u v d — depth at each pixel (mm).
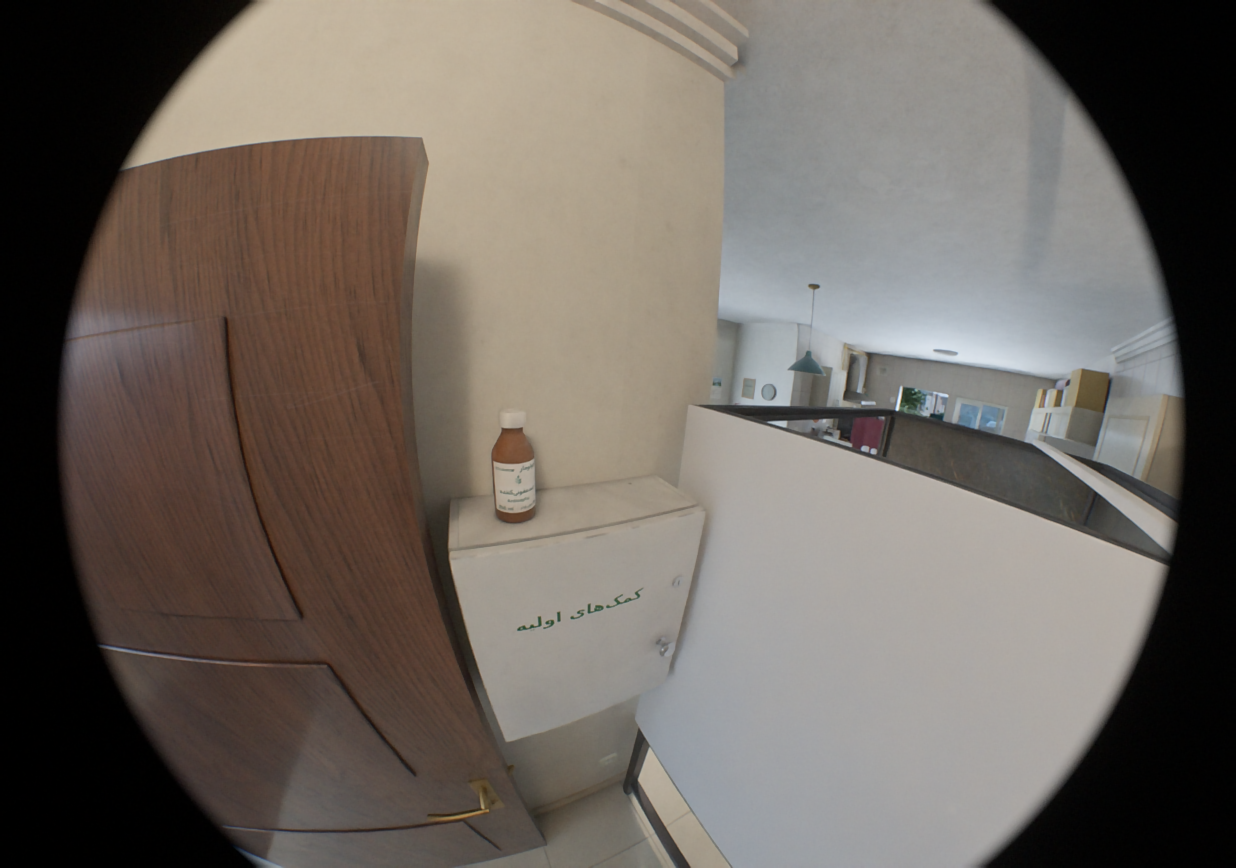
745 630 402
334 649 233
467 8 206
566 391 460
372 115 221
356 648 246
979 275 991
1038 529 115
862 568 256
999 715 104
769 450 375
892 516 232
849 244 1246
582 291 431
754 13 290
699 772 471
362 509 228
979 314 1474
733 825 356
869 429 3729
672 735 573
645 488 510
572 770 793
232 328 142
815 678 286
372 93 209
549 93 313
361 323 196
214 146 126
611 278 446
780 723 320
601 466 521
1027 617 110
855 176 725
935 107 336
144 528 109
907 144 491
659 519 413
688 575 473
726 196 1093
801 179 844
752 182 946
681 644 550
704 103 424
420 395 361
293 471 192
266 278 147
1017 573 125
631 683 497
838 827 192
